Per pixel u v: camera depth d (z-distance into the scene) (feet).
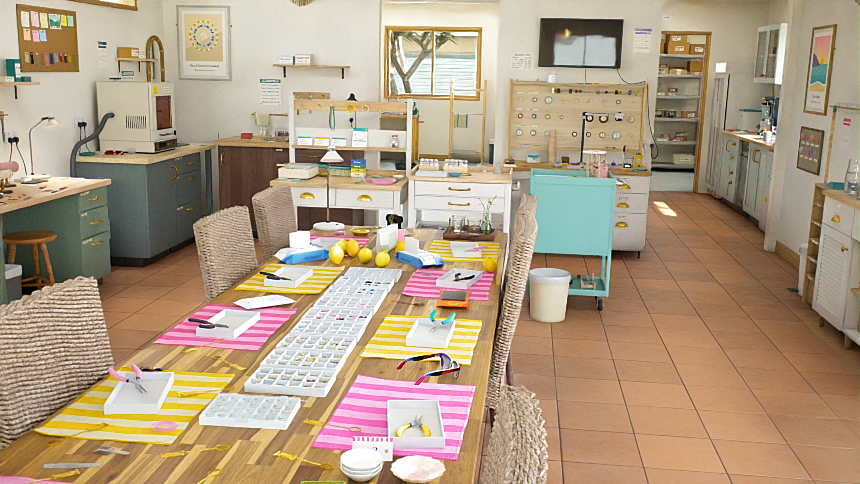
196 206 24.263
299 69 25.967
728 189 33.384
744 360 15.540
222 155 24.864
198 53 26.206
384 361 7.821
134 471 5.604
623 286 20.753
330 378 7.157
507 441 4.461
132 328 16.567
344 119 26.020
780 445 11.984
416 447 6.037
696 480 10.885
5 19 18.357
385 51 47.543
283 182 18.599
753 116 33.649
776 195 24.986
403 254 11.779
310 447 6.018
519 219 10.979
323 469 5.693
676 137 46.011
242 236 11.114
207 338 8.348
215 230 10.274
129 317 17.279
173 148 23.245
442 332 8.672
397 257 11.944
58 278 18.573
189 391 6.985
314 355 7.827
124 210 21.218
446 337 8.512
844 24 20.629
